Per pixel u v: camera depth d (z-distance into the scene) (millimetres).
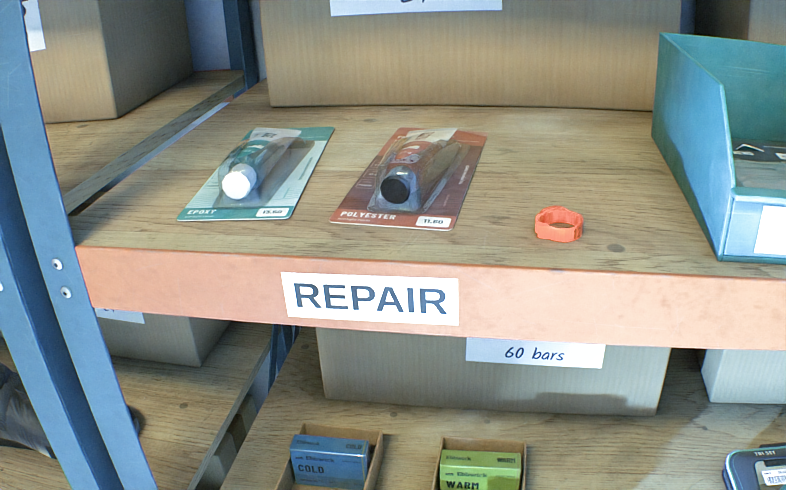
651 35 549
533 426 760
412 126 567
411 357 768
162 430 782
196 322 877
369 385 800
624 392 742
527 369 749
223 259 371
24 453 740
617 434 735
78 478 520
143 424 792
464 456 646
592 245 360
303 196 442
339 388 811
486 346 742
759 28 497
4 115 354
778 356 710
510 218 395
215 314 393
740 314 325
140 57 695
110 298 405
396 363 776
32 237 395
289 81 631
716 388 751
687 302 328
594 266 339
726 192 322
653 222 382
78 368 447
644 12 540
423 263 349
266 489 694
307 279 366
